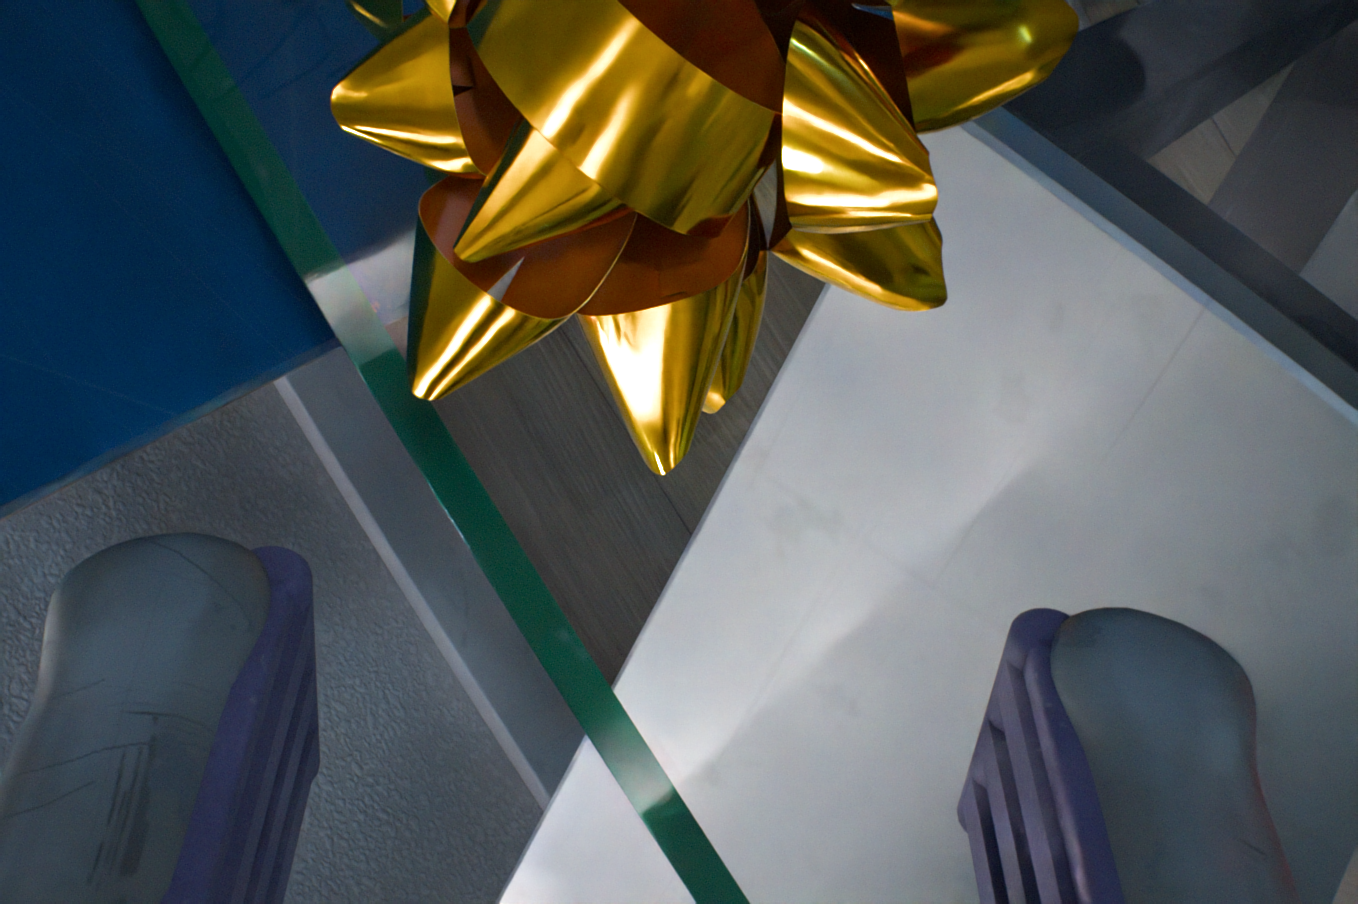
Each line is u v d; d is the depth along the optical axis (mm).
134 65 300
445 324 183
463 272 190
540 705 1268
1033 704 90
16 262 278
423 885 1156
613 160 161
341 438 1247
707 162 159
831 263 175
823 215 158
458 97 184
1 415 268
